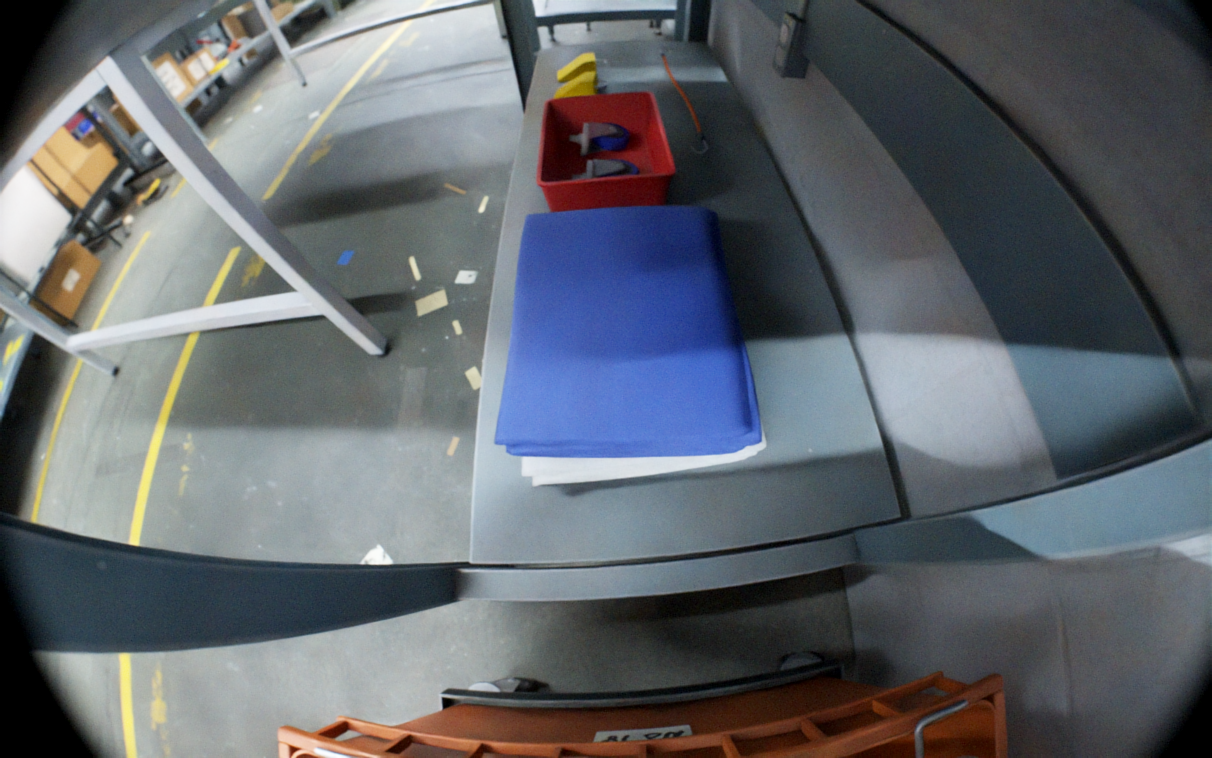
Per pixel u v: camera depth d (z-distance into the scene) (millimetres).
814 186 603
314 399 731
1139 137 126
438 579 359
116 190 1436
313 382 750
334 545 594
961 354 334
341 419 711
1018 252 235
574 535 400
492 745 233
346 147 1202
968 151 266
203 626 111
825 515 402
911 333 412
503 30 1575
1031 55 188
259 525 600
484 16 1849
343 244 949
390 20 1421
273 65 1960
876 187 442
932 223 355
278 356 784
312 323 826
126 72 185
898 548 326
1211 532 66
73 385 746
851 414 457
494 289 554
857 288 519
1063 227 191
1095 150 162
